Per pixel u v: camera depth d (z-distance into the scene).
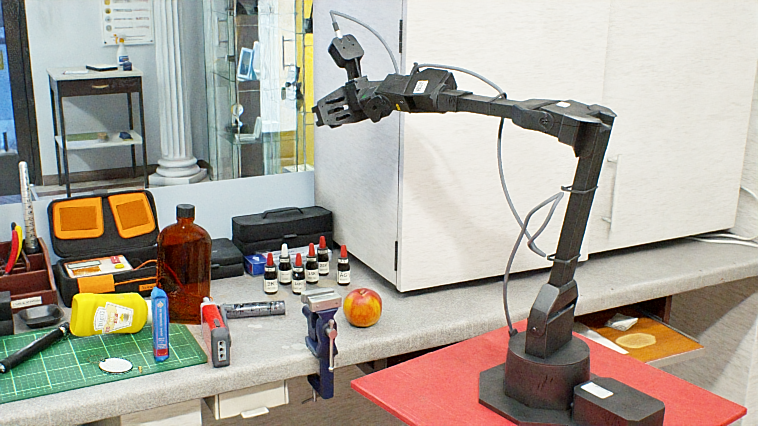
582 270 1.865
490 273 1.760
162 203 1.854
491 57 1.622
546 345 1.298
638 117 1.833
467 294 1.732
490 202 1.712
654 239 1.954
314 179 1.995
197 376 1.399
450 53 1.583
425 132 1.606
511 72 1.650
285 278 1.754
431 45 1.562
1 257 1.692
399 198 1.637
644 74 1.808
